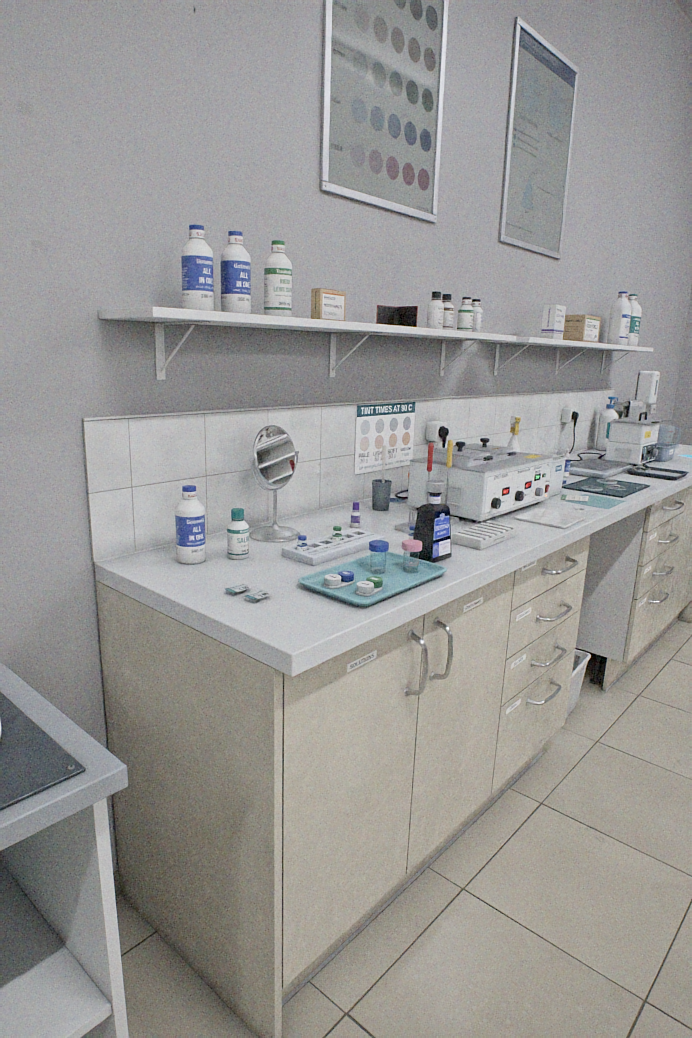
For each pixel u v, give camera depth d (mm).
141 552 1457
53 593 1336
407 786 1422
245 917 1218
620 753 2247
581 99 2620
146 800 1411
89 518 1359
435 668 1412
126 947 1459
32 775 727
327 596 1226
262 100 1482
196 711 1204
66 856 879
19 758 756
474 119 2102
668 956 1466
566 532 1726
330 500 1913
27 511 1264
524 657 1773
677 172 3627
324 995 1364
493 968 1433
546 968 1435
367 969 1425
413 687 1358
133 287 1338
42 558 1304
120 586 1318
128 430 1381
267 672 1038
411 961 1447
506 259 2414
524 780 2092
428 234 2036
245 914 1216
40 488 1274
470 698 1572
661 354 4001
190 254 1257
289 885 1166
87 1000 872
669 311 3966
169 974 1398
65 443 1295
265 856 1135
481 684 1603
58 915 950
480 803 1746
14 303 1171
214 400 1547
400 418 2087
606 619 2615
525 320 2612
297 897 1192
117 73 1225
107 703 1456
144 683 1321
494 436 2577
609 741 2317
